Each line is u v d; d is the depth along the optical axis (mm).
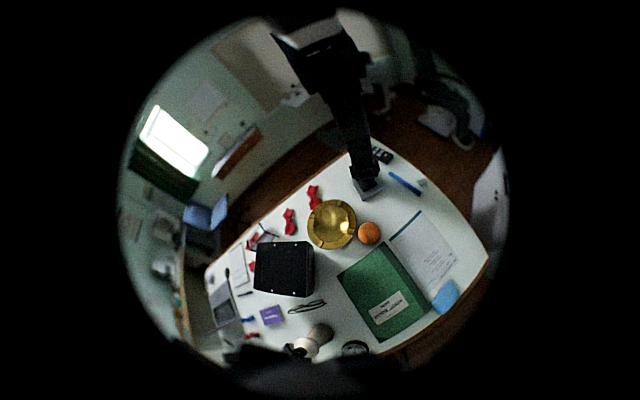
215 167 1417
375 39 841
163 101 516
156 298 593
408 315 207
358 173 322
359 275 324
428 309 184
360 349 200
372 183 389
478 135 608
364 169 297
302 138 1893
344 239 381
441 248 246
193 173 1498
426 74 590
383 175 427
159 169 945
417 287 232
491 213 303
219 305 502
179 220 1552
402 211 351
